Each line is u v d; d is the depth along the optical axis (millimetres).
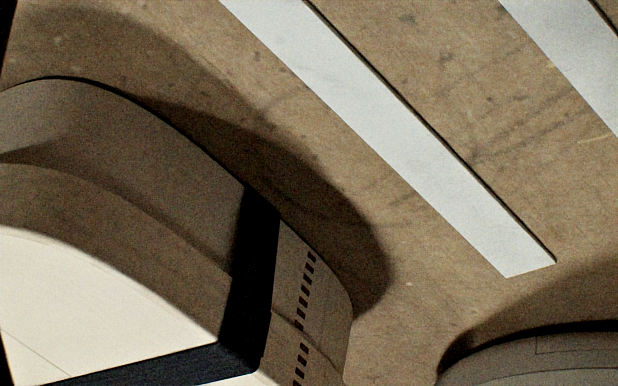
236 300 372
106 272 341
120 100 376
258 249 395
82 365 394
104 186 356
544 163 371
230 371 375
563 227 396
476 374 445
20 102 373
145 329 365
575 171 371
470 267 425
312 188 403
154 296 348
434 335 467
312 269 424
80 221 340
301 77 356
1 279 357
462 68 343
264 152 392
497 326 454
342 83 355
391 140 372
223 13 342
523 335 456
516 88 346
